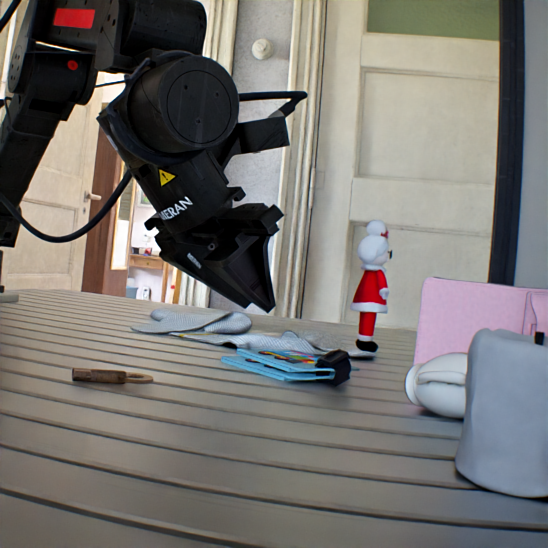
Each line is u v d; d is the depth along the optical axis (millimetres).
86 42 603
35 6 705
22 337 666
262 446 360
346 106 2081
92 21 596
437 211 1978
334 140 2085
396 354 809
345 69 2090
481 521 255
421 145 2019
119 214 6241
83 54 765
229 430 393
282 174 2100
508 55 1087
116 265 6273
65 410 397
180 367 591
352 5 2096
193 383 524
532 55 1011
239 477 304
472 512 265
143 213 8397
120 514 247
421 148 2018
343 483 303
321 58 2112
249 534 237
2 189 868
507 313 526
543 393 289
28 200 2752
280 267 2086
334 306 2047
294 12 2127
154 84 455
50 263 2987
